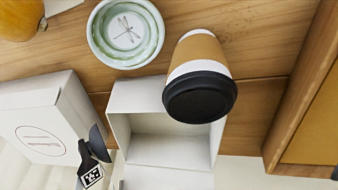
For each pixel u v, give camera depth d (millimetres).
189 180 349
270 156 320
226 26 229
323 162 306
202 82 175
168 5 229
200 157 356
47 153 441
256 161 483
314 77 200
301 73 224
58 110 300
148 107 272
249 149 379
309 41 208
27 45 333
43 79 362
